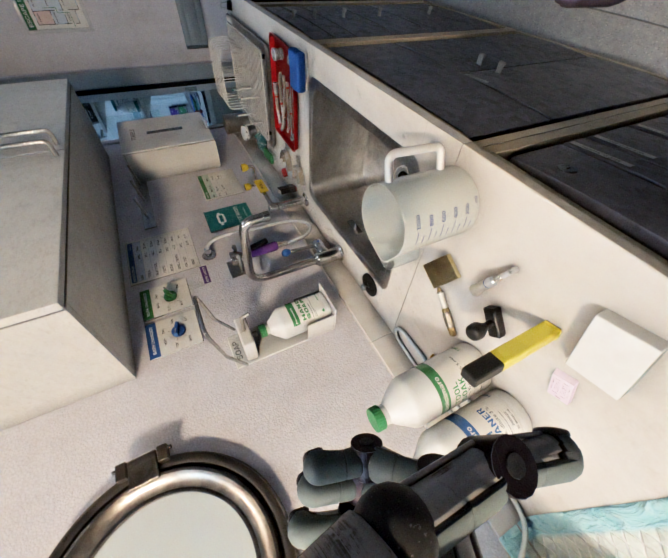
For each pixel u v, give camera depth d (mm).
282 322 765
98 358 634
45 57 1865
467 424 488
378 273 825
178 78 2172
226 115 1430
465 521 80
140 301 877
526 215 402
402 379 526
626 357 331
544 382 459
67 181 756
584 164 447
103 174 1130
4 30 1714
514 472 90
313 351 813
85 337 582
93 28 1874
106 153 1316
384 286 802
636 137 524
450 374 526
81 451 633
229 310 878
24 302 506
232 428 680
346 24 962
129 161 1169
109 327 682
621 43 924
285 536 546
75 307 559
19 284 528
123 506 563
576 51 928
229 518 567
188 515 566
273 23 894
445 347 652
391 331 851
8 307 498
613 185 409
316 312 791
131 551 530
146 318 836
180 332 806
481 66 769
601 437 408
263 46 969
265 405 717
